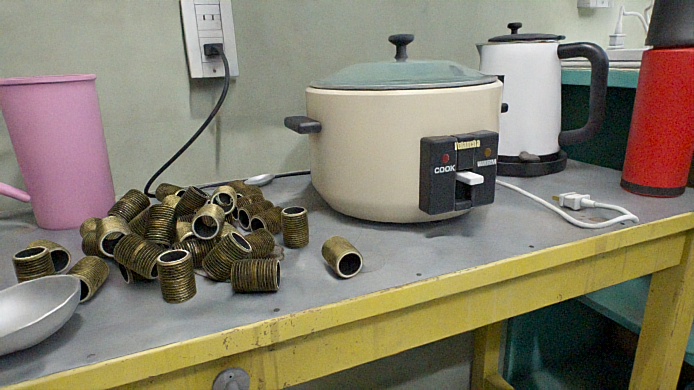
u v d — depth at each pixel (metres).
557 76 0.704
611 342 1.310
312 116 0.543
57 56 0.625
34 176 0.540
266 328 0.358
